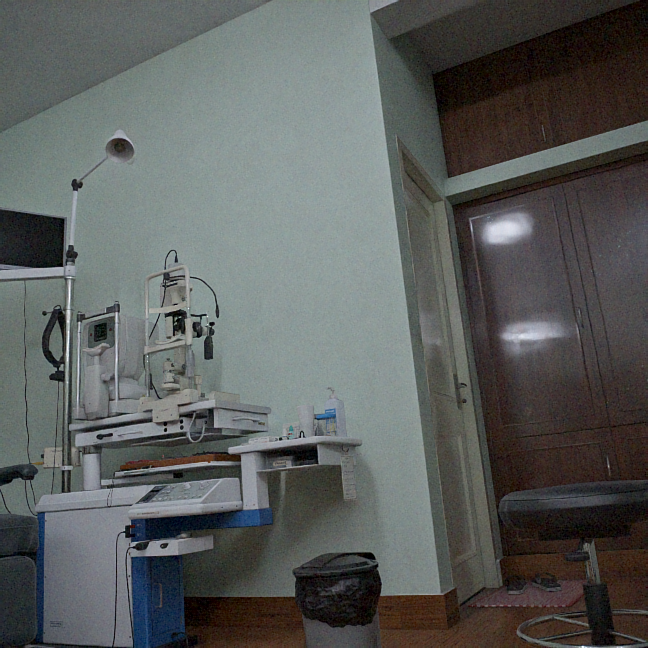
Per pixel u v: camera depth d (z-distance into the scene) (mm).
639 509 1187
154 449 3095
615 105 3467
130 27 3418
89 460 2619
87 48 3542
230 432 2911
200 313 3128
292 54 3186
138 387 2744
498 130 3756
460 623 2378
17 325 3756
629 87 3450
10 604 2062
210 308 3105
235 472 2856
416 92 3559
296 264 2925
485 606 2626
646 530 3006
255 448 2307
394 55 3279
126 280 3407
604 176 3422
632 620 2148
